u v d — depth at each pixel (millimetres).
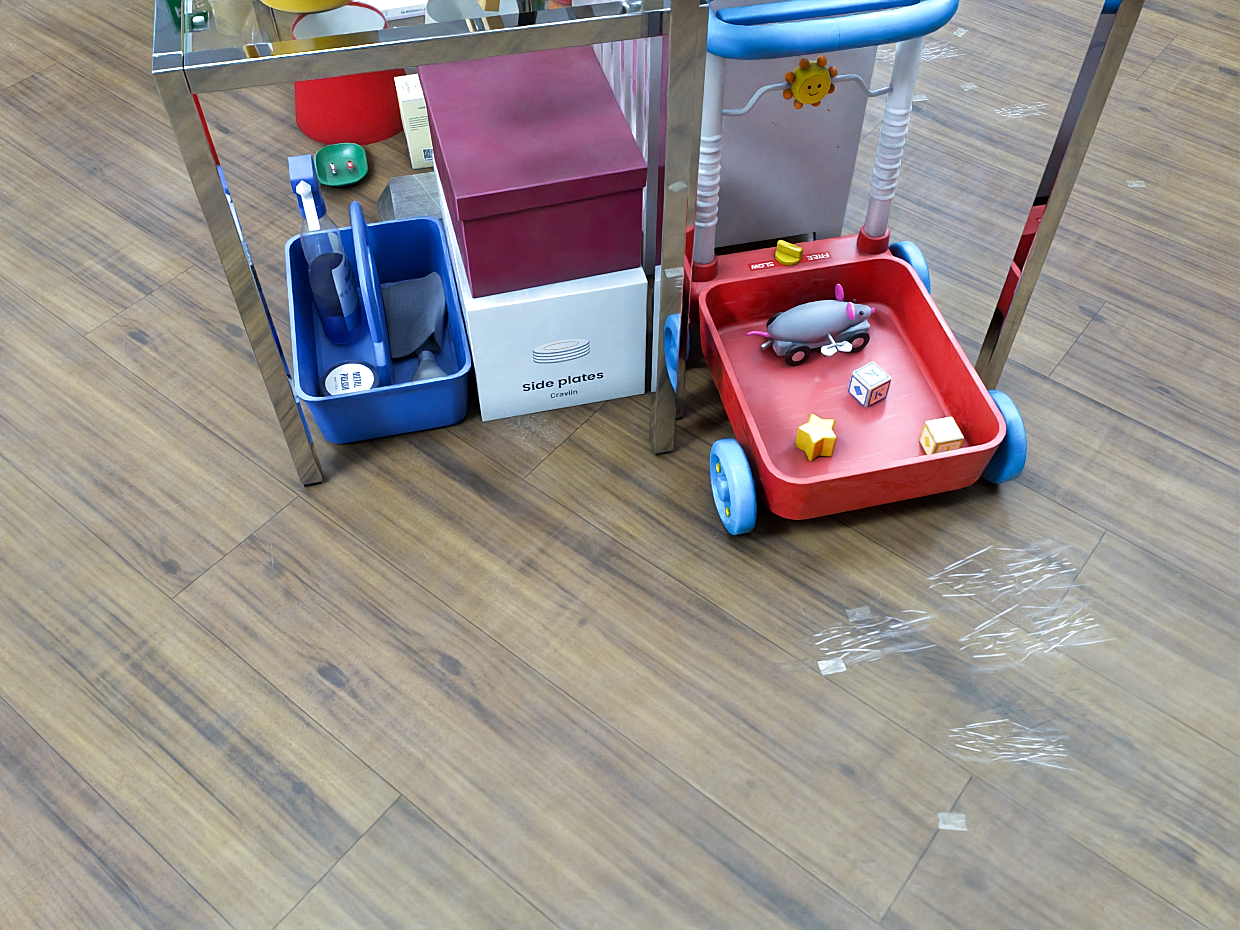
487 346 1297
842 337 1389
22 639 1198
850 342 1383
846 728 1139
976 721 1144
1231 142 1773
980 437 1278
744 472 1212
